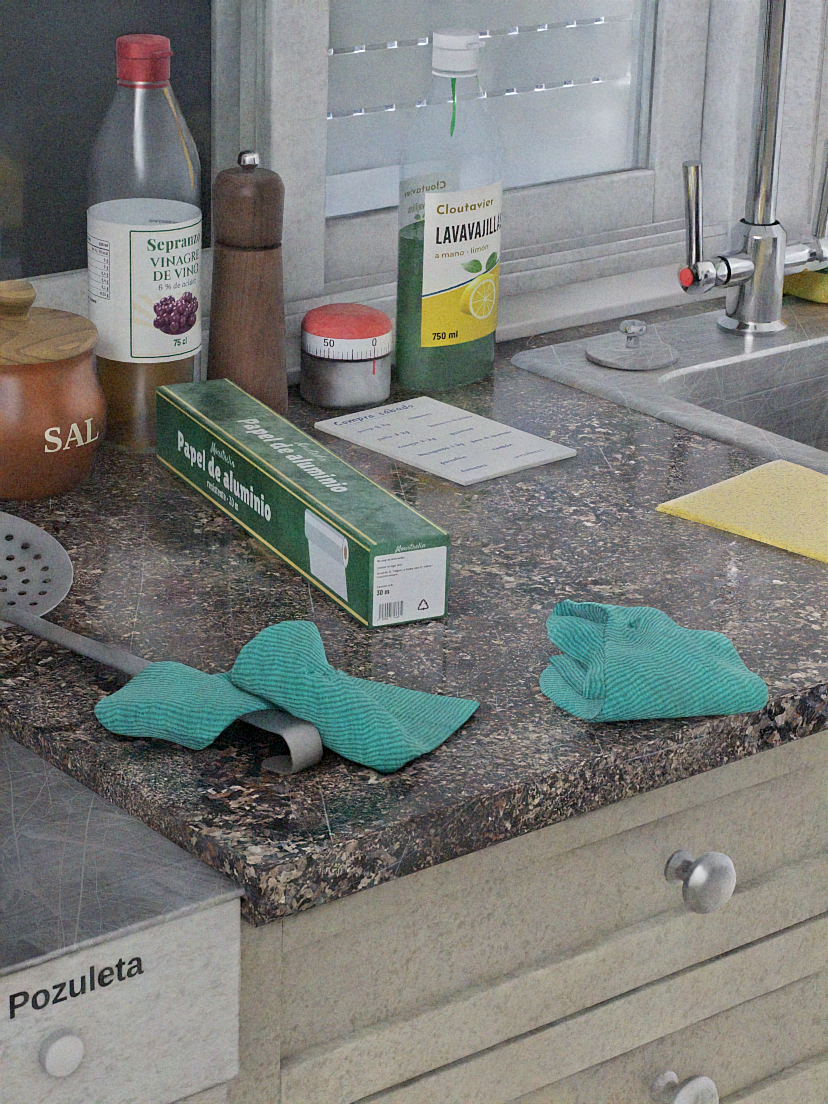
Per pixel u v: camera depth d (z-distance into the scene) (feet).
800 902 5.163
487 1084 4.752
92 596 5.133
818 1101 5.385
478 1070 4.727
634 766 4.600
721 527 5.565
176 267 5.770
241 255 5.975
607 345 6.654
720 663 4.732
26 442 5.517
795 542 5.475
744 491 5.752
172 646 4.921
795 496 5.742
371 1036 4.536
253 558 5.341
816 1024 5.351
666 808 4.839
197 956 4.129
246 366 6.048
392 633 5.007
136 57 5.655
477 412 6.242
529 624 5.066
